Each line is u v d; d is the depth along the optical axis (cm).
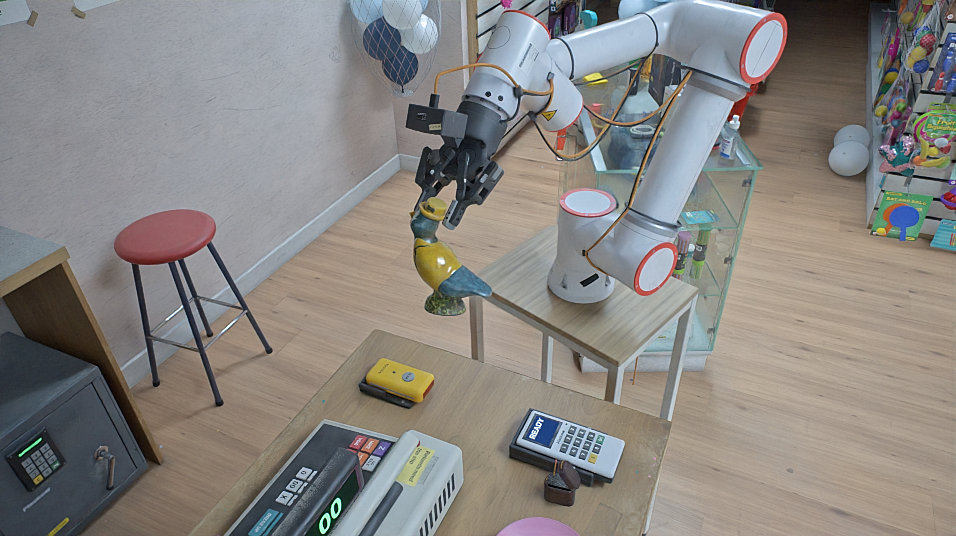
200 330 281.1
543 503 103.5
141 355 255.8
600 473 104.0
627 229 122.9
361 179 369.3
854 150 366.1
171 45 237.9
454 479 100.6
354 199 364.8
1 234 178.8
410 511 91.7
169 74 239.8
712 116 114.8
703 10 114.1
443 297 89.8
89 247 226.8
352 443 107.0
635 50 116.2
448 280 87.3
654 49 119.2
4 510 178.2
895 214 311.0
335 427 111.4
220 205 276.8
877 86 459.6
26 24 193.1
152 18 228.8
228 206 281.1
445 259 87.5
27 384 188.0
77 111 212.2
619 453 106.5
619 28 114.0
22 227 205.0
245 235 294.6
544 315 137.7
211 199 271.5
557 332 135.1
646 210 121.5
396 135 392.2
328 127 331.2
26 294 195.1
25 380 189.3
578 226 131.7
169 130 245.2
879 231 316.9
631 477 107.1
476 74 89.5
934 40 291.6
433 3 335.2
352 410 120.6
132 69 226.2
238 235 290.6
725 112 115.4
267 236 308.2
